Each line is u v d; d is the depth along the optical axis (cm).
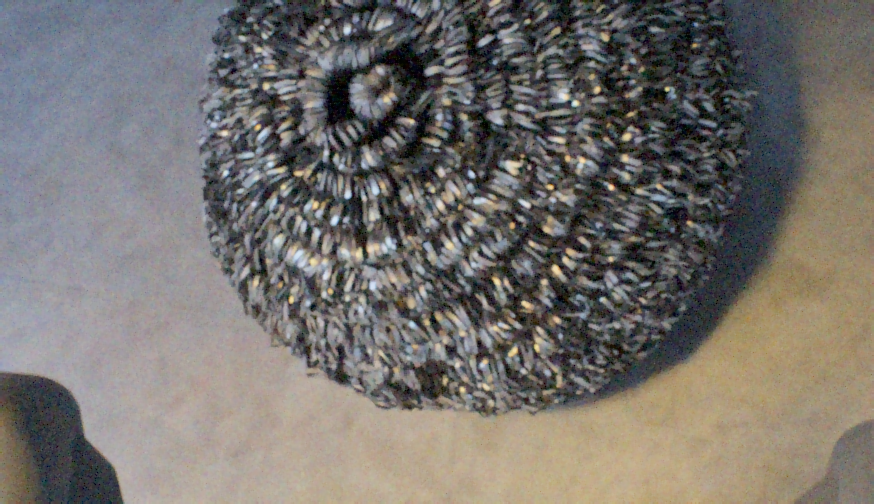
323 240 28.4
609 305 27.6
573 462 31.0
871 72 31.4
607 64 27.2
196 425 32.9
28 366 34.0
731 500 30.1
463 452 31.5
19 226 34.9
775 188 31.3
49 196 34.9
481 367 28.0
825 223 30.9
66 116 35.2
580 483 30.9
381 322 28.1
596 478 30.8
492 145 27.1
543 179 26.8
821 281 30.7
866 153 31.1
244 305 29.8
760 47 32.0
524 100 27.1
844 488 12.4
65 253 34.5
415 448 31.7
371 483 31.8
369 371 29.1
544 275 27.3
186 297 33.6
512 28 27.0
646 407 30.9
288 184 28.4
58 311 34.2
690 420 30.7
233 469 32.5
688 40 28.0
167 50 35.0
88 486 12.6
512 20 27.0
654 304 28.1
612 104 27.0
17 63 35.8
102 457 13.0
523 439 31.3
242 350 33.0
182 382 33.2
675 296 28.4
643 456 30.7
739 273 31.1
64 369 33.8
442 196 27.1
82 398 33.6
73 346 33.9
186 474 32.7
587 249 27.2
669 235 27.6
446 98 27.3
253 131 28.7
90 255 34.3
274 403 32.6
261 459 32.4
